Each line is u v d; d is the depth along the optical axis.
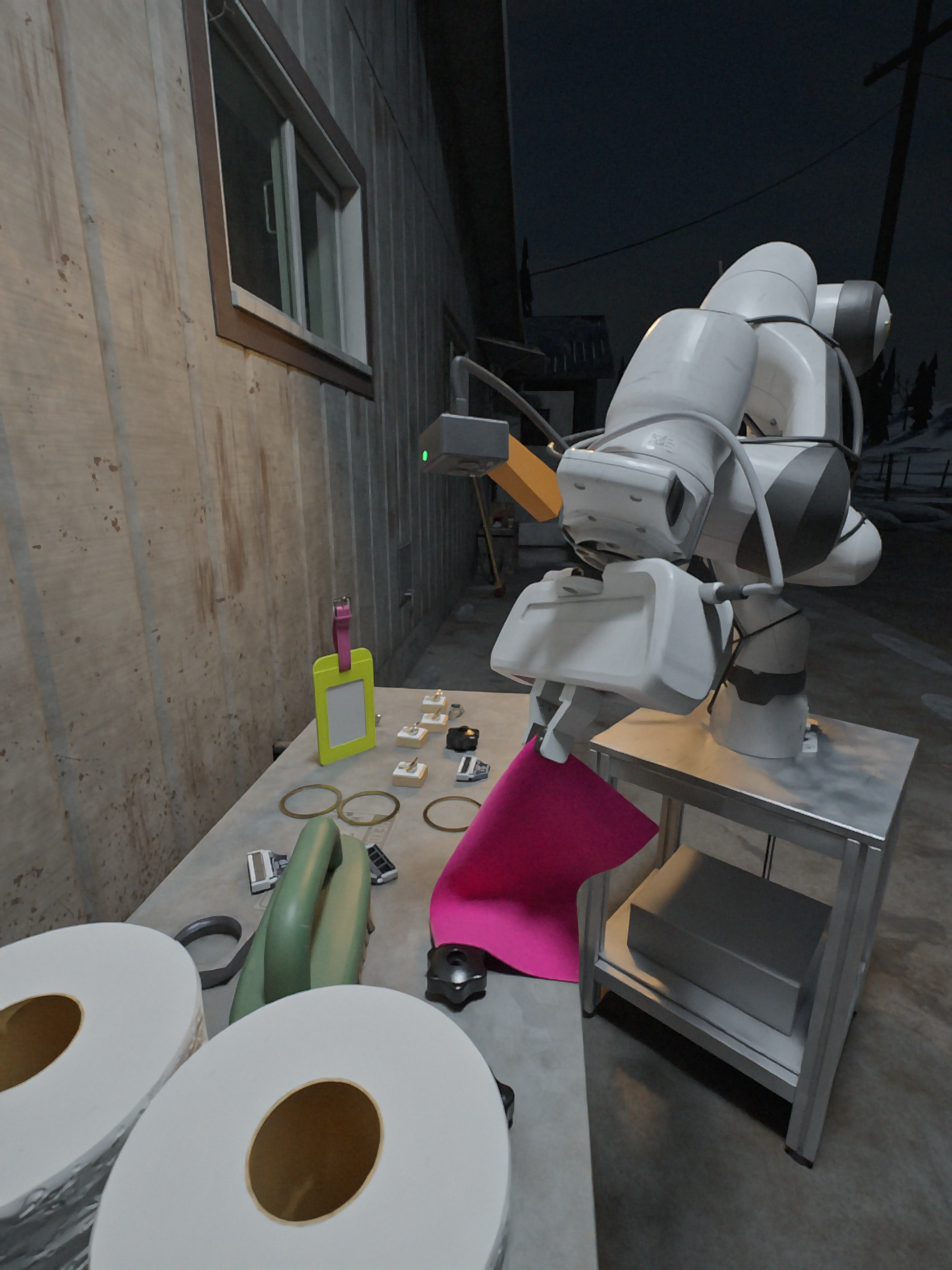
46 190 0.794
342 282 2.101
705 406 0.370
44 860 0.831
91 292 0.879
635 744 1.010
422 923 0.409
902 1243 0.832
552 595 0.419
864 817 0.801
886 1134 0.968
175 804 1.137
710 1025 1.003
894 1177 0.909
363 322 2.150
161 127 1.030
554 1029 0.332
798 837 0.827
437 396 3.610
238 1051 0.213
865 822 0.790
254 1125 0.188
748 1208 0.870
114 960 0.251
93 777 0.917
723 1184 0.899
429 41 3.031
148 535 1.023
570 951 0.384
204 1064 0.208
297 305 1.687
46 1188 0.174
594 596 0.369
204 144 1.132
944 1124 0.983
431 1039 0.218
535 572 6.209
